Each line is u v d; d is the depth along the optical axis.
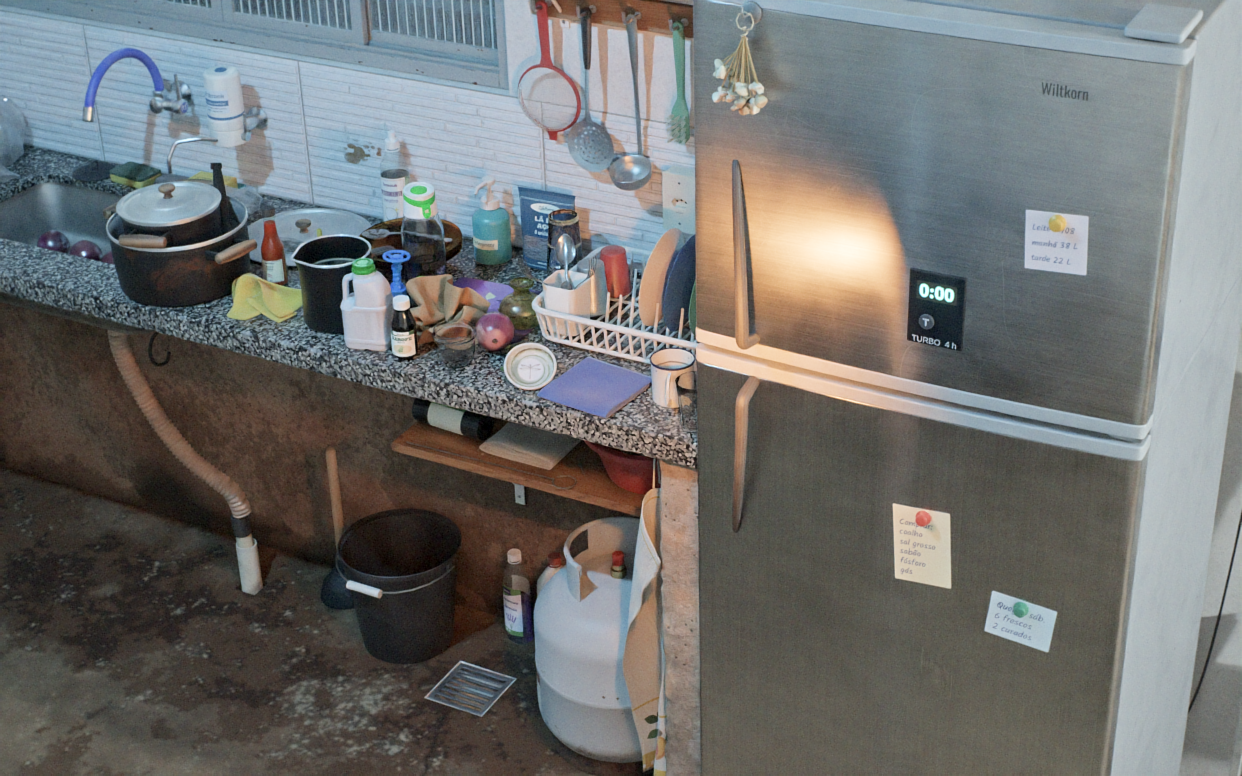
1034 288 2.698
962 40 2.587
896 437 2.911
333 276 3.713
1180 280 2.733
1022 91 2.579
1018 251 2.684
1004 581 2.934
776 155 2.804
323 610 4.642
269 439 4.716
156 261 3.833
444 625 4.447
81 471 5.113
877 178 2.737
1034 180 2.627
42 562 4.853
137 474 5.014
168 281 3.853
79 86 4.500
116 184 4.451
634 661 3.829
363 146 4.168
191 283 3.865
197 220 3.868
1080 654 2.933
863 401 2.910
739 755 3.359
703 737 3.389
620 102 3.821
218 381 4.716
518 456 3.997
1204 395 3.119
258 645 4.528
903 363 2.849
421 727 4.252
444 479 4.496
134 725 4.284
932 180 2.697
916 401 2.869
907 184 2.718
